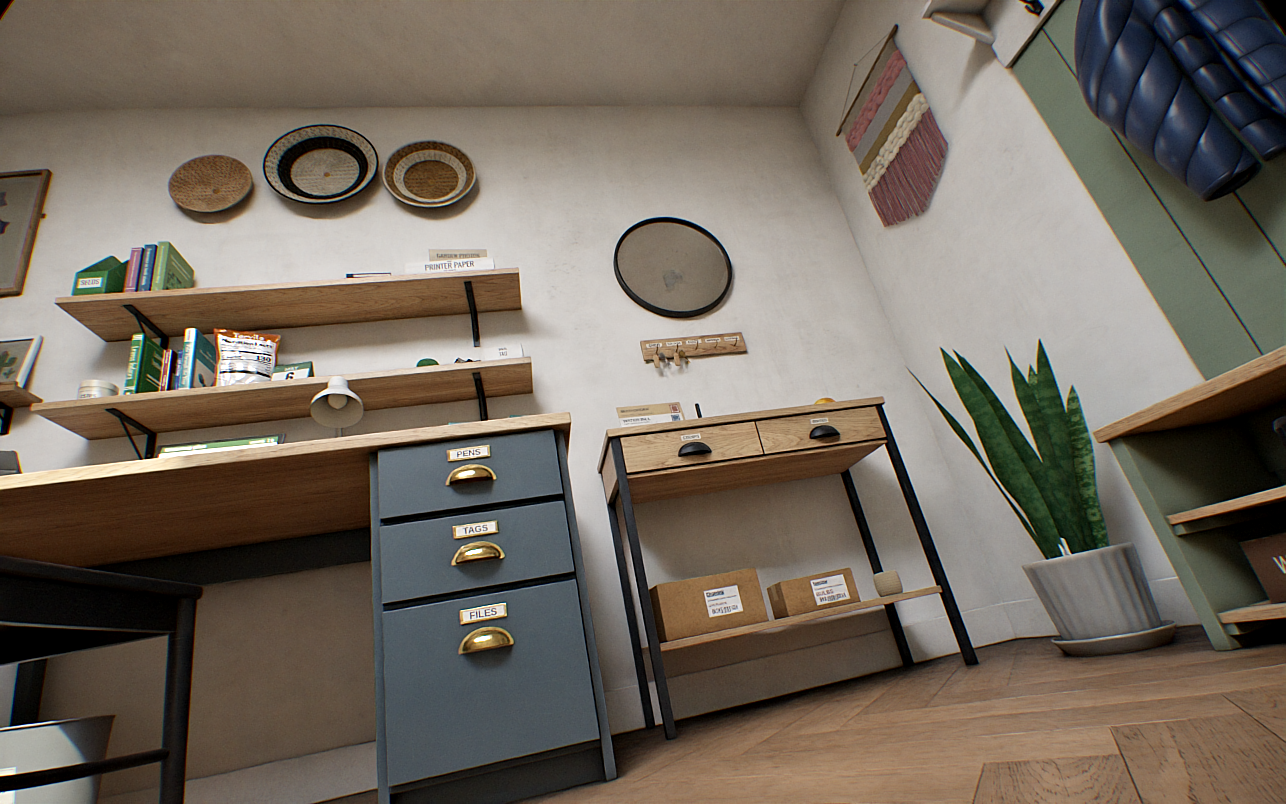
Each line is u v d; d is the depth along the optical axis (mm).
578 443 1962
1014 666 1350
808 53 2581
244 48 2114
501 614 1085
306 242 2112
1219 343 1260
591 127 2567
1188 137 1140
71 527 1254
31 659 891
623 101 2633
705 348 2170
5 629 892
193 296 1734
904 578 1949
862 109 2327
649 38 2380
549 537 1159
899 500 2063
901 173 2197
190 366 1675
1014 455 1418
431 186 2293
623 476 1576
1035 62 1597
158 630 867
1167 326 1371
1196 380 1326
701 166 2574
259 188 2174
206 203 2106
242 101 2293
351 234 2155
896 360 2310
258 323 1910
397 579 1084
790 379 2195
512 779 1026
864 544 1945
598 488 1911
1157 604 1457
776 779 805
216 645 1567
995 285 1841
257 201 2150
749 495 1982
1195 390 1006
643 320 2199
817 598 1603
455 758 985
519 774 1031
